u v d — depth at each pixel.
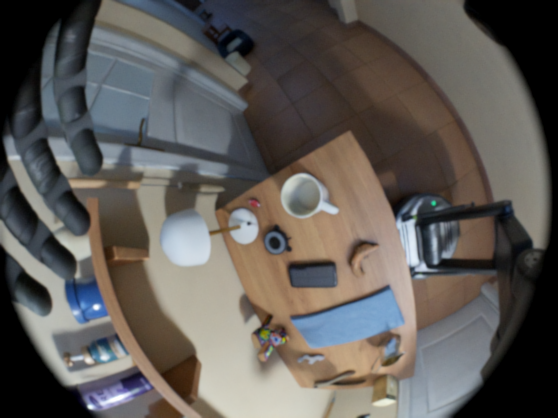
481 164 0.427
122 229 0.264
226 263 0.499
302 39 1.134
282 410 0.243
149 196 0.363
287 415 0.229
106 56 0.275
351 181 0.330
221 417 0.129
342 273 0.337
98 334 0.096
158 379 0.082
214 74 1.125
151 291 0.261
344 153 0.335
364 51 0.860
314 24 1.043
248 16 1.529
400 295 0.259
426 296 0.689
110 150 0.272
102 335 0.103
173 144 0.603
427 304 0.669
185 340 0.254
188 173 0.525
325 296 0.355
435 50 0.322
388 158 0.893
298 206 0.360
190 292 0.346
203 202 0.534
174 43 0.651
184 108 0.753
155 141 0.520
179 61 0.709
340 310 0.323
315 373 0.348
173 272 0.335
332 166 0.350
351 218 0.331
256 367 0.339
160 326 0.229
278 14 1.253
